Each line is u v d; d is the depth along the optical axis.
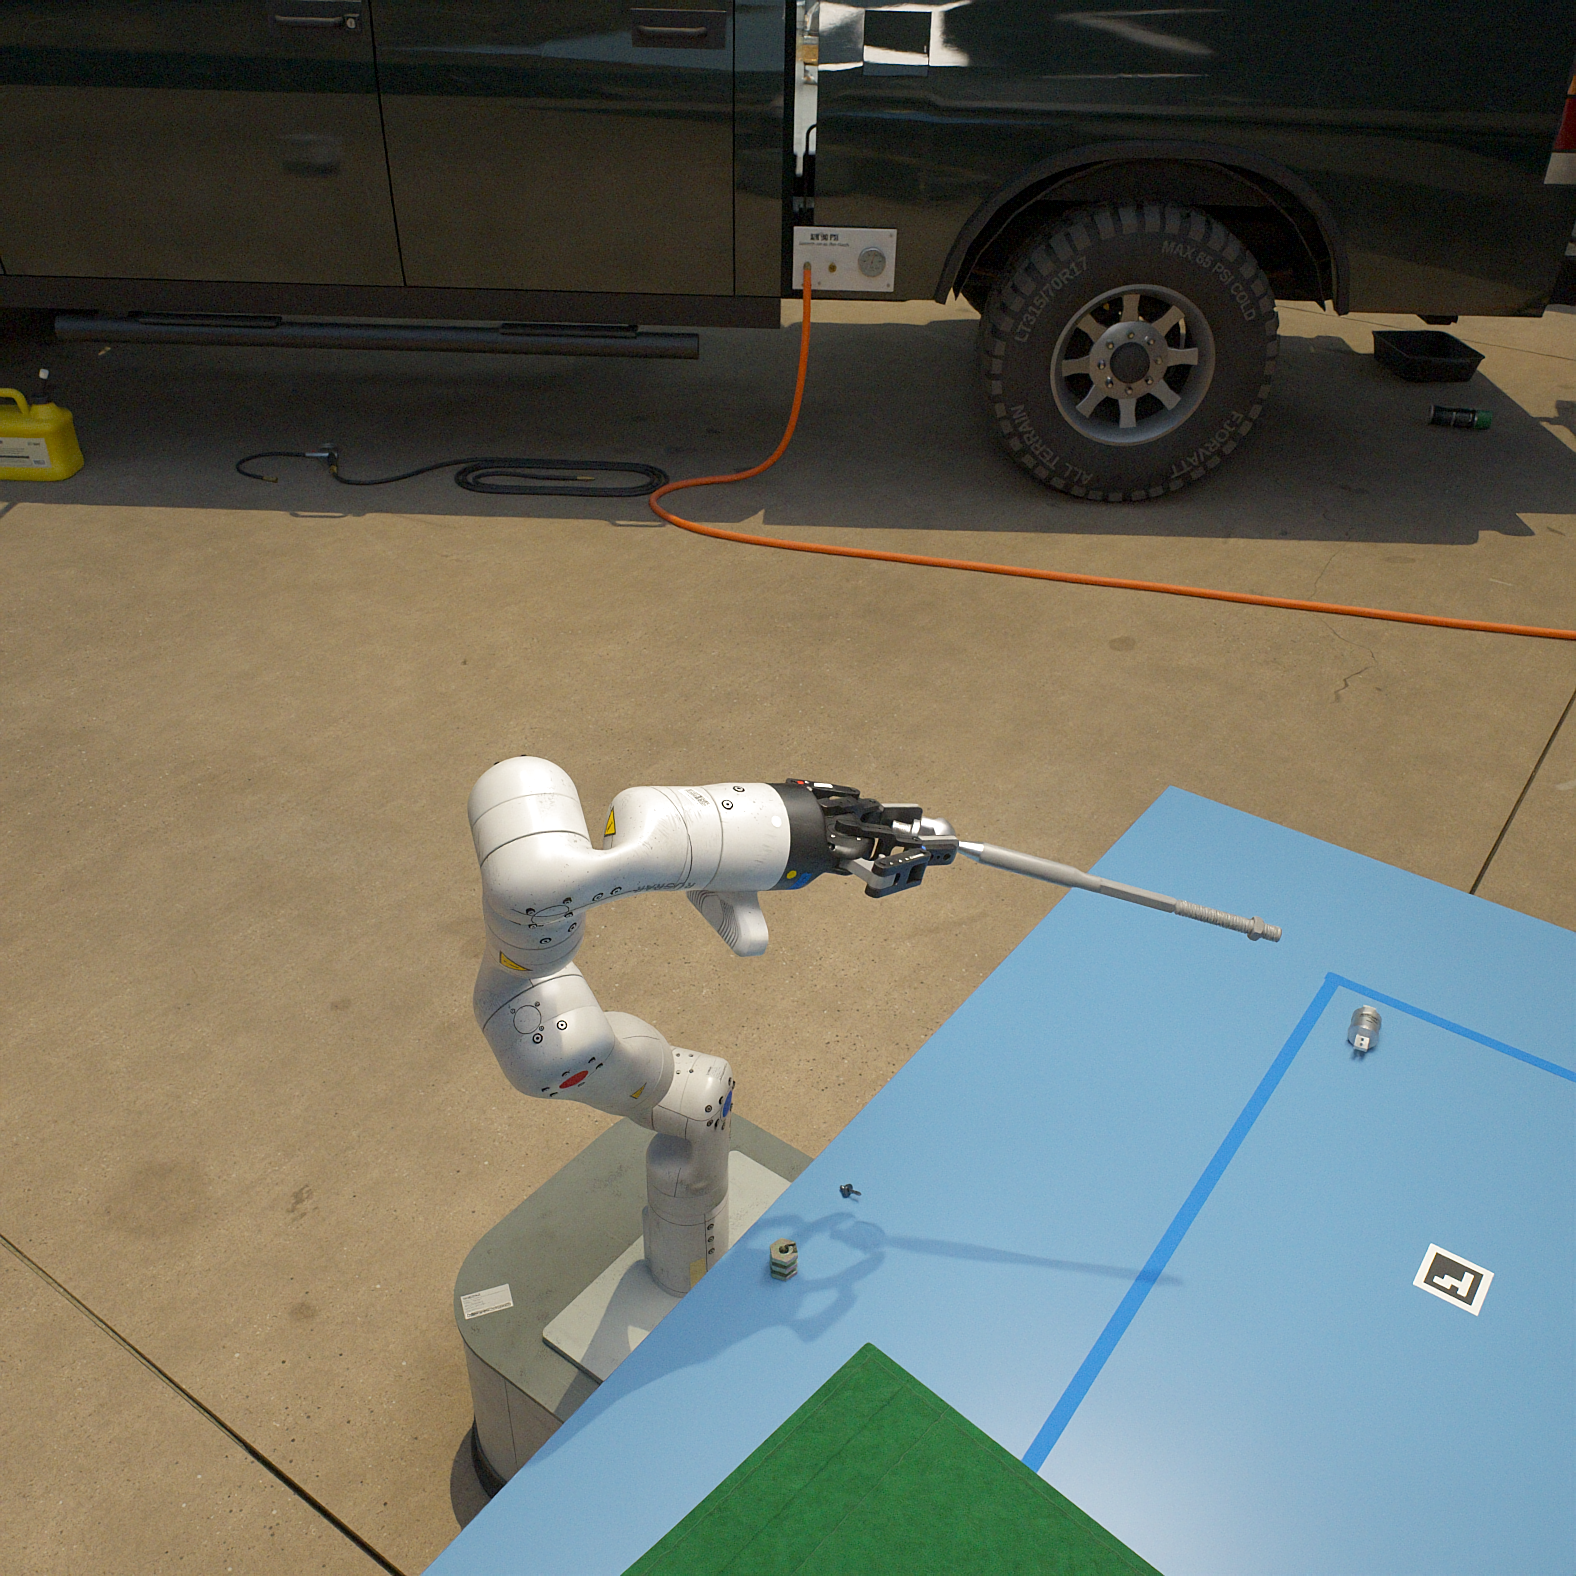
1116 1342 1.176
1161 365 4.313
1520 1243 1.269
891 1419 1.113
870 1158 1.332
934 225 4.050
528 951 0.984
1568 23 3.761
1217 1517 1.056
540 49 3.826
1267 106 3.863
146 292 4.224
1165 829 1.781
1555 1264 1.251
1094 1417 1.121
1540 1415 1.131
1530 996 1.540
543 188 4.010
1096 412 4.503
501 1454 1.735
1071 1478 1.079
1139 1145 1.353
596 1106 1.320
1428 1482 1.083
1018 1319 1.192
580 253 4.114
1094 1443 1.102
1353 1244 1.264
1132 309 4.223
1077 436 4.372
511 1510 1.049
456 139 3.943
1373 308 4.174
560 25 3.798
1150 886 1.684
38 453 4.416
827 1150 1.339
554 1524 1.041
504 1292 1.708
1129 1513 1.057
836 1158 1.331
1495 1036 1.487
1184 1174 1.325
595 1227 1.790
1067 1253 1.249
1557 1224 1.287
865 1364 1.152
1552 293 4.159
